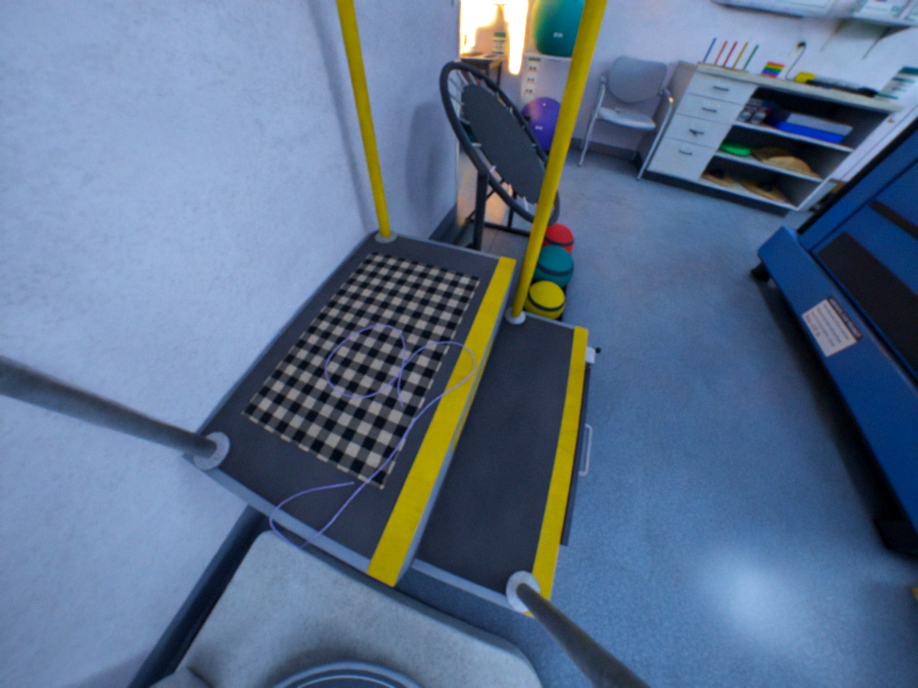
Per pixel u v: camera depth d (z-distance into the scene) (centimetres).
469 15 219.7
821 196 200.4
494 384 78.0
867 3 127.1
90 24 22.5
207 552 56.2
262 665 46.4
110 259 30.4
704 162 198.6
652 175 228.8
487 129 83.5
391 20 63.7
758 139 207.4
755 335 118.7
